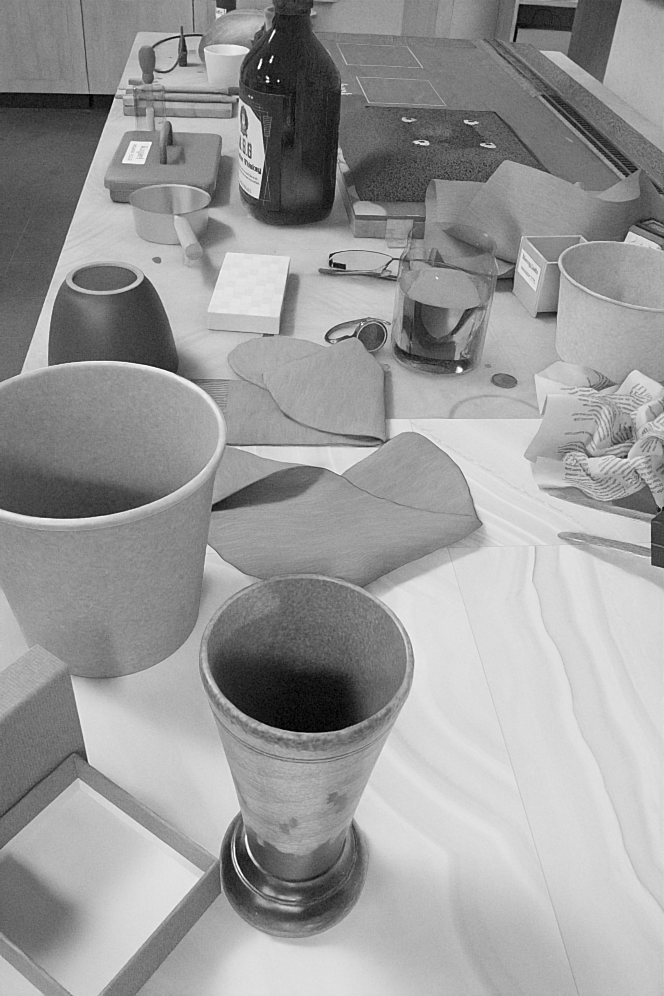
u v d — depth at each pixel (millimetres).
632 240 721
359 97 1122
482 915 328
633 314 601
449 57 1338
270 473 502
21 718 308
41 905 319
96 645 384
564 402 530
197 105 1091
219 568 465
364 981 307
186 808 356
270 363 630
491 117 976
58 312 569
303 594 283
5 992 296
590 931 326
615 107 1267
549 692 414
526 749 388
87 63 3604
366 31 4022
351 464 544
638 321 603
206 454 404
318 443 555
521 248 728
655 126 1203
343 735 236
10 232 2707
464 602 457
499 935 323
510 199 801
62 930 312
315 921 311
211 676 247
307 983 305
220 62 1150
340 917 319
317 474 515
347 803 276
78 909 318
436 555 484
